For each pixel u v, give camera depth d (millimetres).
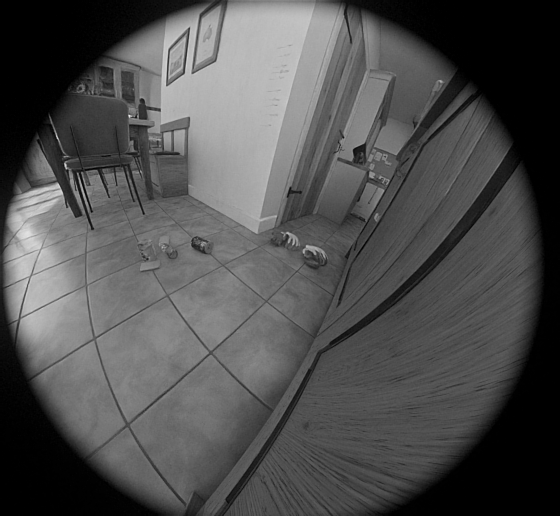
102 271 451
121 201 1001
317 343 318
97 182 1337
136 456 134
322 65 455
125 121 462
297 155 865
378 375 94
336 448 67
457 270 71
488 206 53
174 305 477
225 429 246
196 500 103
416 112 1267
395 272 165
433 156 186
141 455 140
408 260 145
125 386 233
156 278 537
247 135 745
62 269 360
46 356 160
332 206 1912
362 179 1508
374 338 139
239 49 437
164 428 203
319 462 65
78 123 280
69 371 178
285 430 143
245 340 460
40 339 173
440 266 92
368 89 925
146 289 480
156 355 329
